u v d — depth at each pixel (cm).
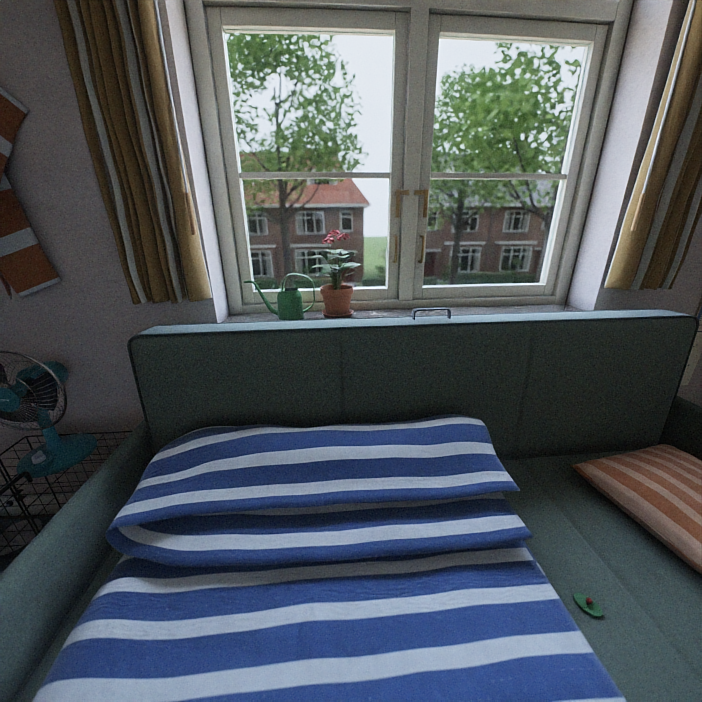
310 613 56.7
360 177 116.6
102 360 115.3
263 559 63.5
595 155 117.5
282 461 77.7
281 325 95.4
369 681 47.9
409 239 123.5
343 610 57.2
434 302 133.9
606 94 110.2
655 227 106.3
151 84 78.7
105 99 79.3
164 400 94.0
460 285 136.1
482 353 97.7
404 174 115.0
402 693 46.2
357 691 46.8
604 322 99.3
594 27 104.2
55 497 122.4
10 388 86.2
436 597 59.1
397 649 51.7
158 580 62.7
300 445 80.3
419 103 107.0
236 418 97.6
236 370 92.9
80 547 70.3
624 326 99.7
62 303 106.7
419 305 133.8
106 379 118.2
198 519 71.1
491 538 66.7
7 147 86.0
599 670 48.4
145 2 72.8
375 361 95.5
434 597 59.1
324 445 80.6
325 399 97.8
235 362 92.2
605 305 124.1
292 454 78.6
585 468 93.0
